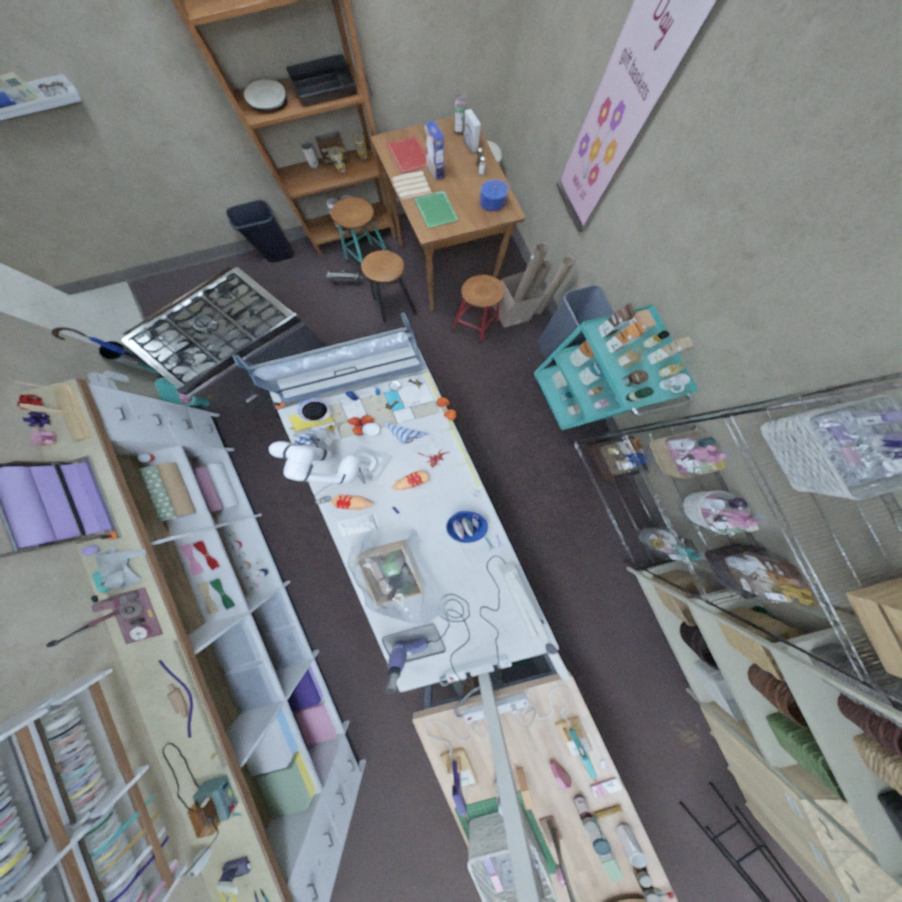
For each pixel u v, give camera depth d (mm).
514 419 2255
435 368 2279
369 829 2083
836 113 750
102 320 2305
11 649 1029
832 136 770
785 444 907
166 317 1435
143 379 2053
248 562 2086
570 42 1287
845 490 812
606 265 1623
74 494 1284
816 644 1210
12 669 1012
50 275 2127
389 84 1574
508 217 1562
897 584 910
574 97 1378
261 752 1557
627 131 1200
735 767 1968
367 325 2300
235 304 1438
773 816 1790
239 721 1609
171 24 1216
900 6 623
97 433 1345
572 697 1275
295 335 1514
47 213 1751
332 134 1714
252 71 1402
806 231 884
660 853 2071
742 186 972
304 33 1329
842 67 715
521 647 1288
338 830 1649
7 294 2318
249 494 2223
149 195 1794
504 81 1689
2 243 1846
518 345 2289
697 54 937
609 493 2221
